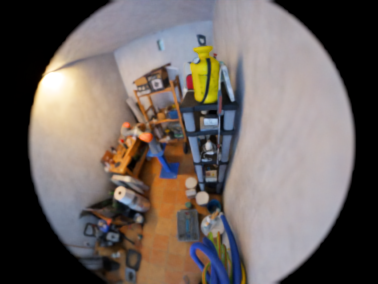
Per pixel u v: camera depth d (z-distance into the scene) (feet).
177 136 9.266
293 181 0.634
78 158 3.844
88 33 1.430
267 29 0.566
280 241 0.561
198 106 2.224
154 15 2.265
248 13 0.694
